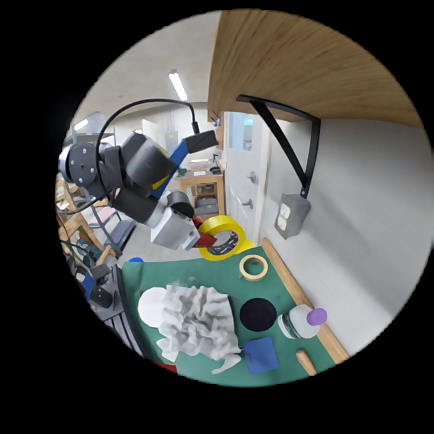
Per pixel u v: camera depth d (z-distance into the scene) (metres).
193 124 0.120
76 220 0.356
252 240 0.693
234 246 0.271
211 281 0.313
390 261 0.070
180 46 0.415
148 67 0.540
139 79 0.681
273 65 0.054
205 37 0.379
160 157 0.100
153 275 0.278
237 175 0.870
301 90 0.088
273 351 0.114
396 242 0.068
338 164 0.165
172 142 2.522
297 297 0.240
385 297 0.054
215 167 1.592
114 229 1.125
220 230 0.227
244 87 0.100
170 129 2.402
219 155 1.727
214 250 0.261
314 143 0.204
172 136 2.449
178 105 2.165
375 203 0.107
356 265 0.129
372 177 0.109
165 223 0.124
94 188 0.060
